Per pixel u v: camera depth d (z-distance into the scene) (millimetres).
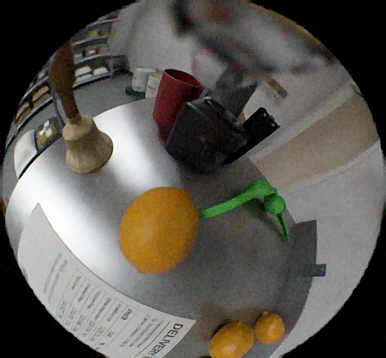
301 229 290
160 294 99
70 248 72
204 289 123
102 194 116
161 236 70
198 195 178
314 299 83
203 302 113
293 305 118
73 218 87
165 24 534
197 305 108
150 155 166
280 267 208
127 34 679
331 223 194
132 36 748
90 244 88
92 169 114
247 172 268
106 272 84
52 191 78
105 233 102
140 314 74
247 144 196
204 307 110
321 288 91
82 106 877
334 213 199
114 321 53
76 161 96
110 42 636
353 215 115
